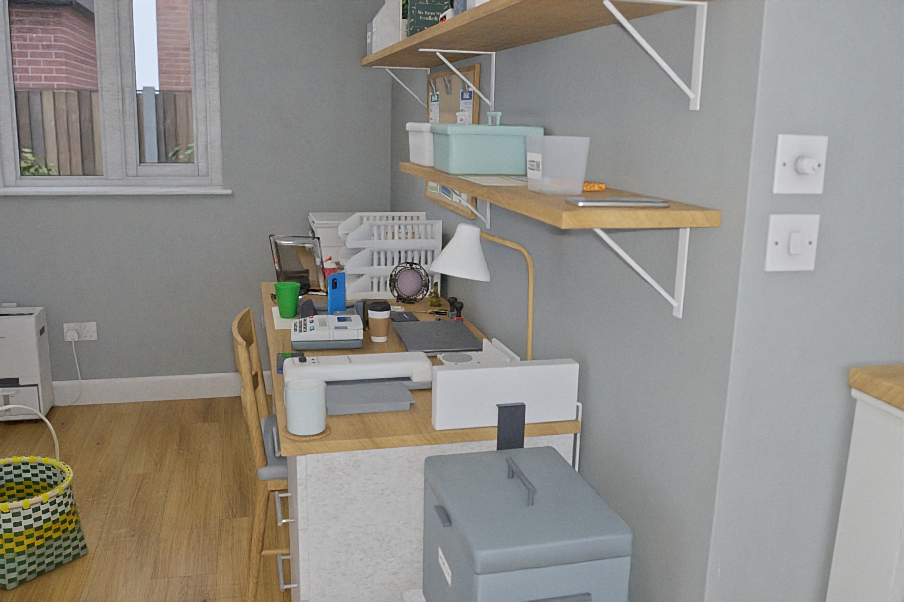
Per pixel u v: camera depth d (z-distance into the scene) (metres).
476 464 1.534
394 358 1.901
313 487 1.607
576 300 1.776
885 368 1.238
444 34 1.829
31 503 2.303
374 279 2.817
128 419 3.636
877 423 1.218
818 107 1.153
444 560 1.425
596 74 1.635
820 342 1.244
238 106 3.700
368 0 3.741
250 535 2.660
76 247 3.654
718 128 1.221
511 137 1.858
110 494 2.912
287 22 3.673
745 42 1.145
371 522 1.656
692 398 1.320
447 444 1.661
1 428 3.482
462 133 1.823
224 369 3.950
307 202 3.875
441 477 1.475
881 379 1.183
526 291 2.091
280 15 3.658
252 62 3.673
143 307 3.788
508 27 1.659
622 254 1.298
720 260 1.229
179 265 3.788
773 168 1.155
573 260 1.785
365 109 3.848
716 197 1.233
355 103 3.830
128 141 3.785
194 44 3.766
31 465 2.601
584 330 1.739
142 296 3.776
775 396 1.244
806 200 1.181
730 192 1.197
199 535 2.649
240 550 2.565
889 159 1.203
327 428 1.633
